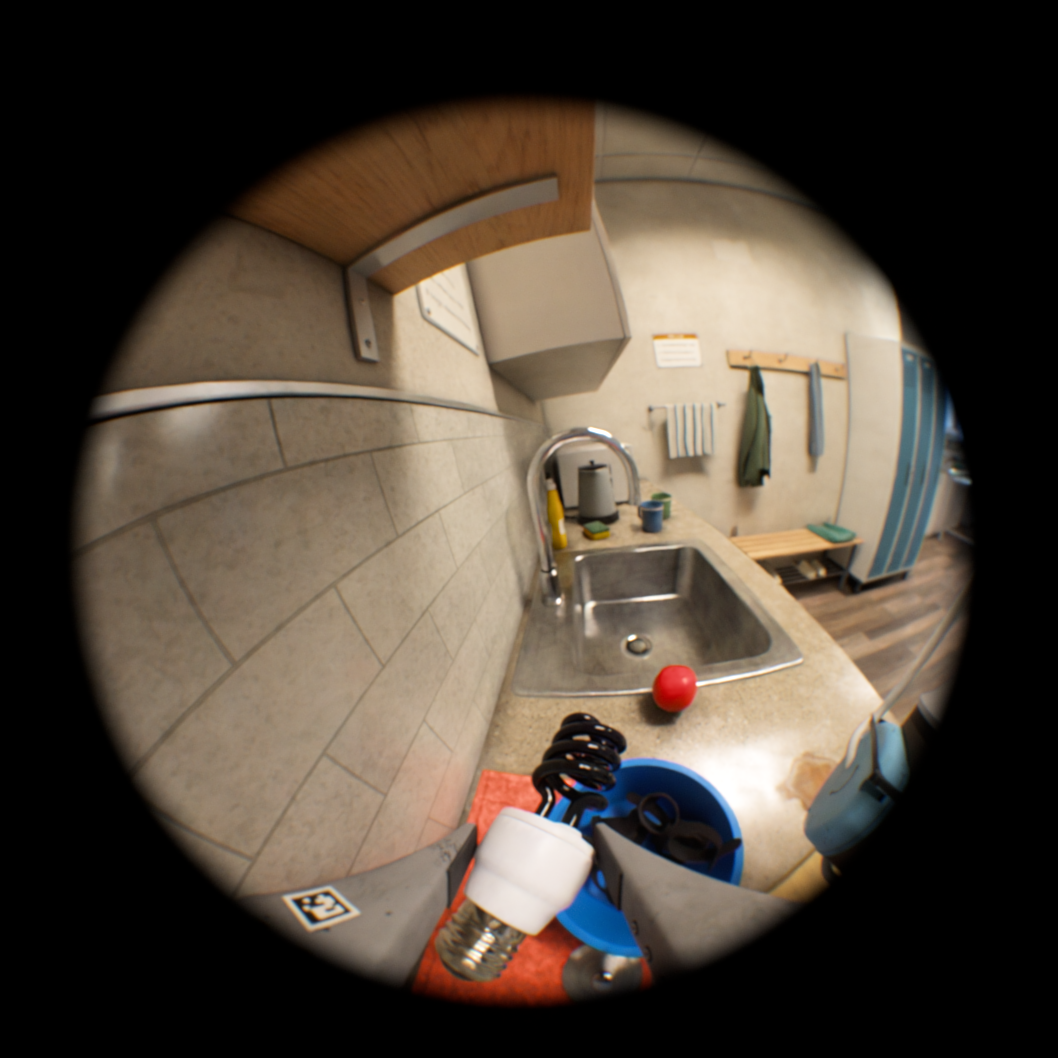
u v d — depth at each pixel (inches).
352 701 5.17
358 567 6.20
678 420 48.96
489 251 6.06
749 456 46.46
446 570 10.78
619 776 7.10
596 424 56.47
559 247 13.32
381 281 6.13
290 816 2.48
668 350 44.54
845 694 6.55
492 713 13.32
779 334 33.59
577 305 15.76
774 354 36.12
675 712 10.78
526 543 26.00
